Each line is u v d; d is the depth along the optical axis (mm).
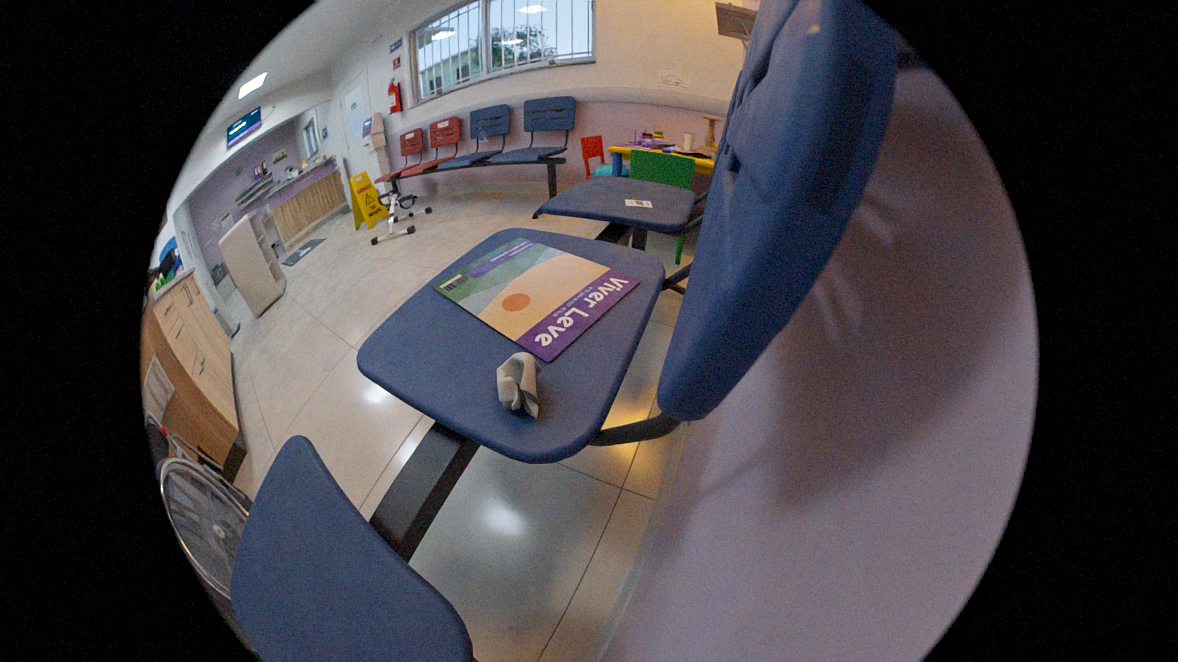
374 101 1615
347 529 172
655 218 610
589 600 449
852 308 110
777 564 100
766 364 246
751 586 110
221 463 338
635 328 353
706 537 226
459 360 318
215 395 382
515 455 248
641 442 705
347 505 191
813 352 153
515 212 1794
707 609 140
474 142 1903
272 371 832
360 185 1733
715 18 623
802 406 150
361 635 99
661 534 432
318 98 1264
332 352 917
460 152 2016
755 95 65
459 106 1635
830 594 52
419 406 277
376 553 164
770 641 62
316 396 760
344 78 1250
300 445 221
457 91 1513
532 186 2088
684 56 947
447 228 1688
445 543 513
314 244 2113
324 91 1265
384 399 774
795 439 145
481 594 442
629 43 980
